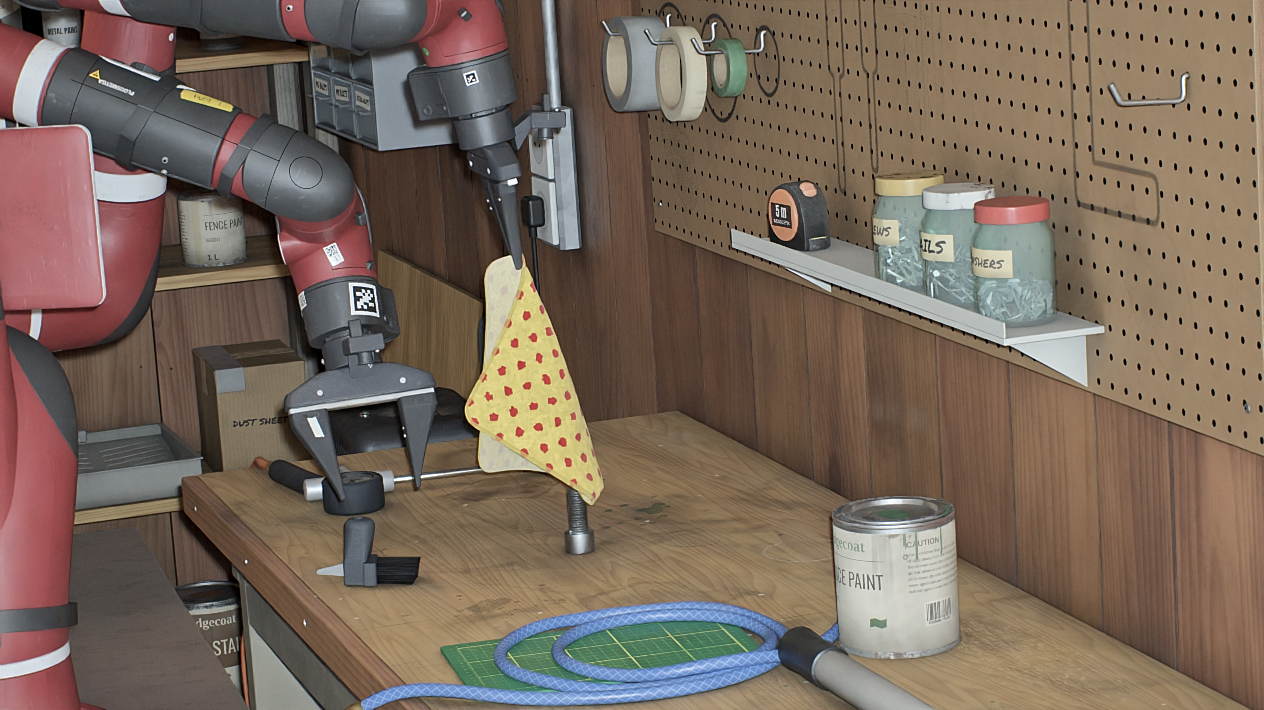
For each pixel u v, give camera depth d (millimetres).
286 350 5633
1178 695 2682
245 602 3736
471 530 3408
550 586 3161
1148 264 2660
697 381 3873
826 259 3188
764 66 3454
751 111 3509
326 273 3249
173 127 3146
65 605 2878
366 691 2937
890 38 3118
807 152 3364
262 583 3354
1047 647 2844
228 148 3147
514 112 4484
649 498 3500
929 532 2824
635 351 4091
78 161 2819
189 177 3163
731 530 3336
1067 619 2928
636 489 3546
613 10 4009
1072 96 2757
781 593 3079
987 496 3095
